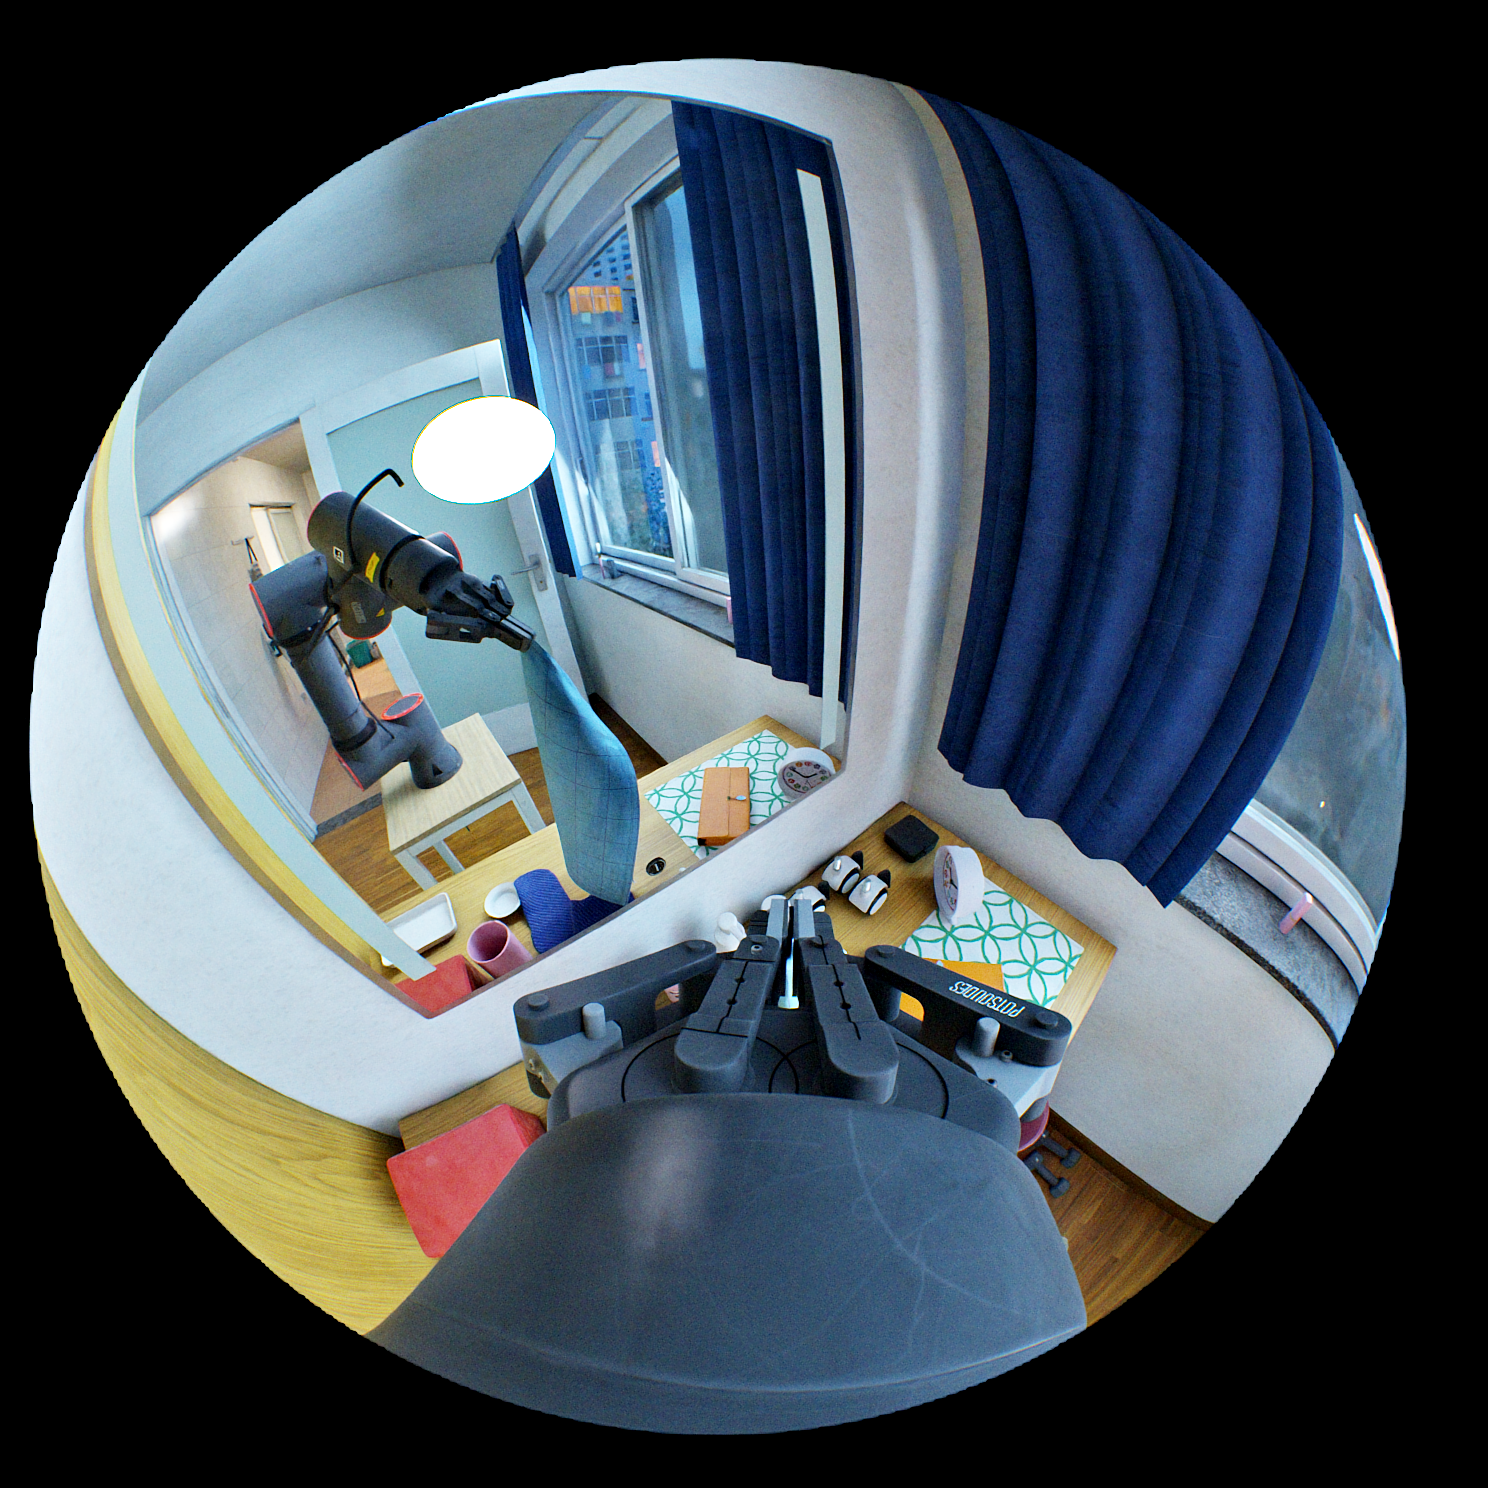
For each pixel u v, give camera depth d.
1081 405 0.251
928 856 0.695
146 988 0.133
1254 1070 0.236
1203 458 0.176
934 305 0.308
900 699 0.620
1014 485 0.341
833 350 0.254
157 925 0.148
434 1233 0.232
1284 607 0.161
